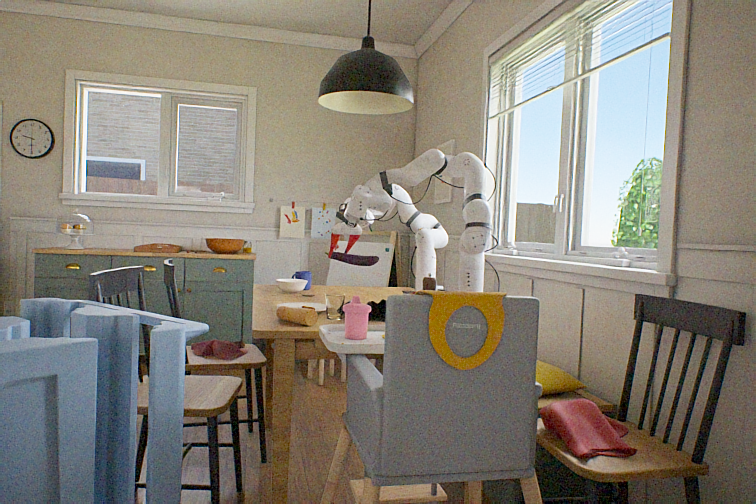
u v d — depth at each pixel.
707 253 1.646
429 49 4.477
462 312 1.092
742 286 1.536
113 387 1.392
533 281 2.683
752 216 1.514
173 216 4.400
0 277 4.153
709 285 1.647
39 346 1.005
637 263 2.063
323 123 4.624
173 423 1.248
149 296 3.965
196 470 2.346
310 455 2.554
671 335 1.789
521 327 1.121
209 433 1.788
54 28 4.159
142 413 1.760
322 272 4.676
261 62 4.495
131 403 1.394
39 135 4.145
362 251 4.199
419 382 1.079
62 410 1.042
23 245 4.168
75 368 1.058
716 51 1.653
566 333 2.386
